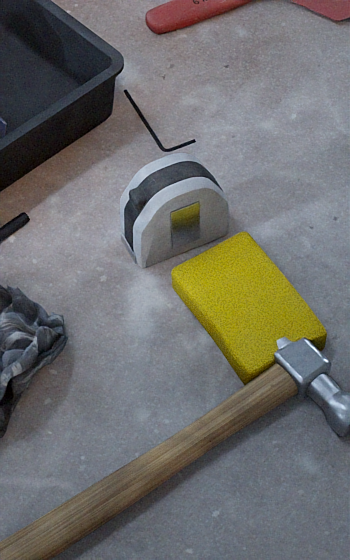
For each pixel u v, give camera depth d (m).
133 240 1.028
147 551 0.876
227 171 1.096
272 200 1.071
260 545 0.869
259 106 1.141
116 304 1.019
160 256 1.035
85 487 0.916
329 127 1.117
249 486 0.901
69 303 1.025
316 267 1.022
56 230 1.074
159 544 0.879
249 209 1.067
